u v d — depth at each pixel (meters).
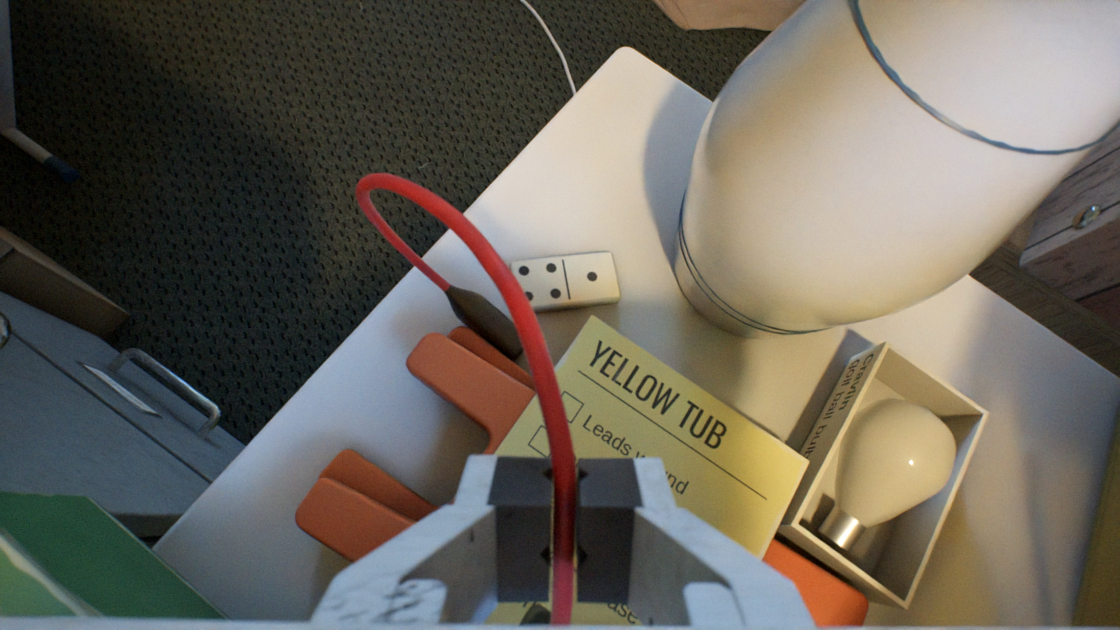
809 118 0.154
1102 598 0.256
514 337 0.243
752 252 0.188
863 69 0.139
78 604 0.153
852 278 0.174
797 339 0.276
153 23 1.107
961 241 0.158
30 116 1.013
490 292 0.262
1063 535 0.263
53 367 0.535
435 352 0.226
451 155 1.103
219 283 0.966
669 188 0.293
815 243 0.170
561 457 0.094
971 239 0.158
